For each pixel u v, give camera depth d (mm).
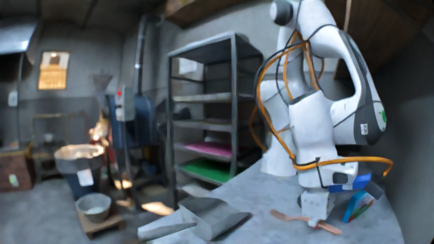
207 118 1503
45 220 722
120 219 1086
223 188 523
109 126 1494
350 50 214
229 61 1323
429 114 93
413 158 155
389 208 192
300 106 254
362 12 158
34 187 1126
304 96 255
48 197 1104
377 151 456
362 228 190
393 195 219
